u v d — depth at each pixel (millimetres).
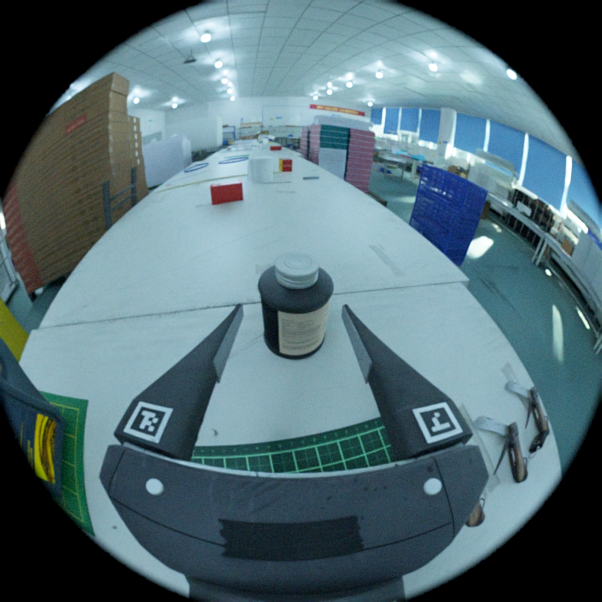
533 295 1750
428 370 291
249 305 378
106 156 1062
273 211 709
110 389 231
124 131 1229
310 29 1676
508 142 3339
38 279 1197
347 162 2613
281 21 1331
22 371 93
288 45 2526
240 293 400
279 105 9804
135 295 383
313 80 5813
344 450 210
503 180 4097
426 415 74
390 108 8699
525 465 122
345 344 327
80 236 1351
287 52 2983
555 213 2632
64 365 232
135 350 289
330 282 266
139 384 249
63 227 1166
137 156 1783
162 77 2942
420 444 62
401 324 360
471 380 271
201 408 88
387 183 4763
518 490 101
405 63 2530
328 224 644
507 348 313
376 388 102
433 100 4824
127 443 57
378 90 5891
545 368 969
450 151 6273
